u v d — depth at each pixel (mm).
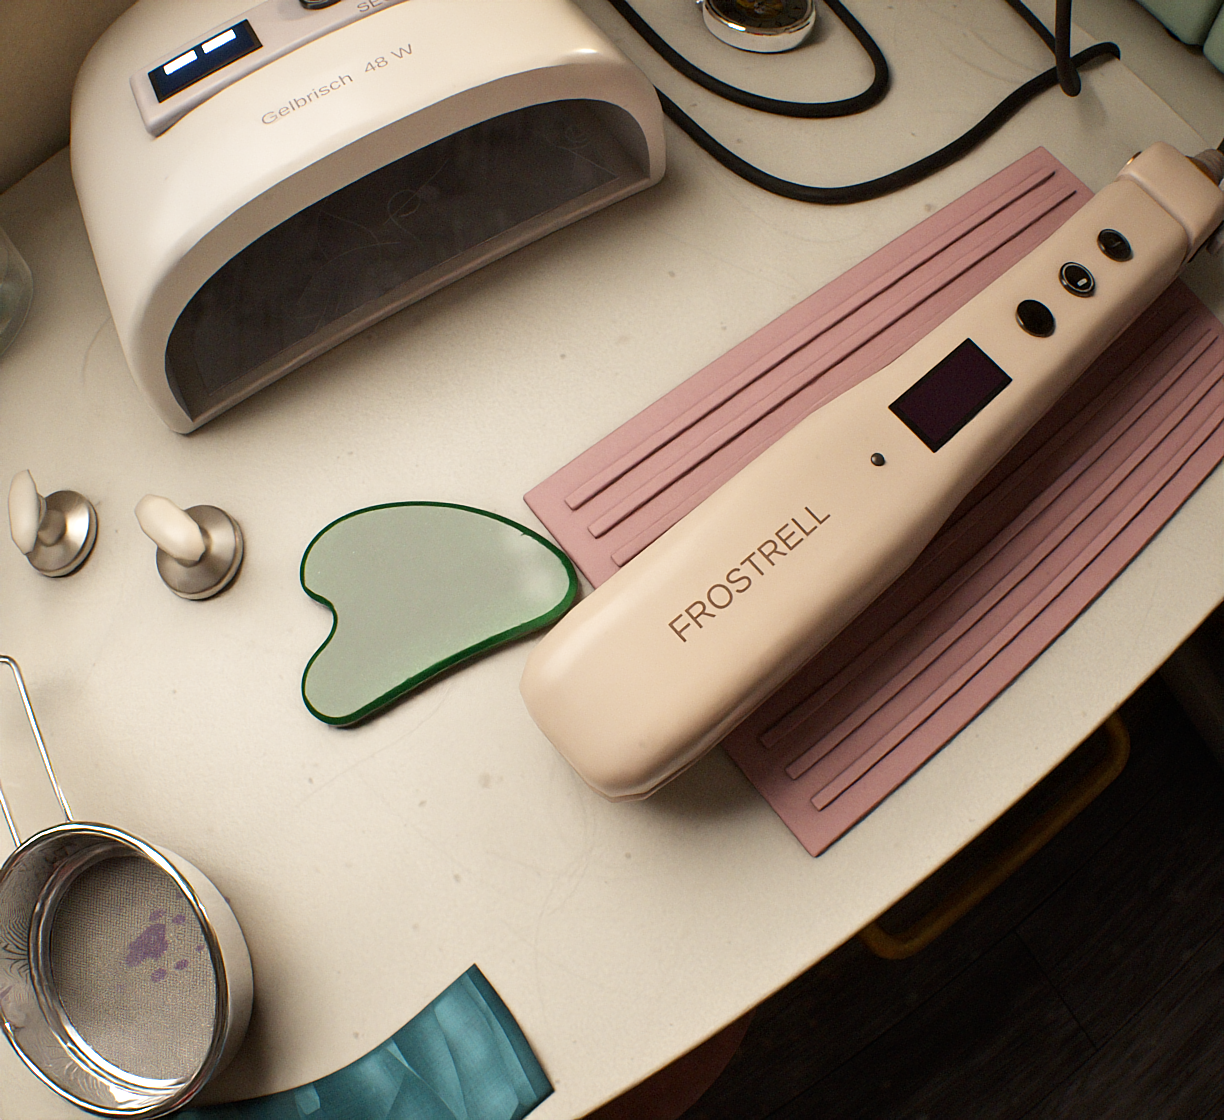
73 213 346
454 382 311
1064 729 271
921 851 262
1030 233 322
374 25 253
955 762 270
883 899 258
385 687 275
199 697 282
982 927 945
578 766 226
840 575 231
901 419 243
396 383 312
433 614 281
